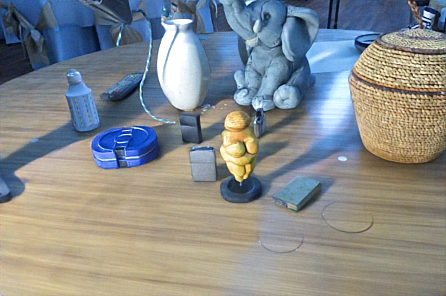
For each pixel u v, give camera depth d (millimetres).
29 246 455
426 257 403
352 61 1050
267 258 416
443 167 554
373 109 530
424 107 482
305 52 754
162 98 884
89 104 727
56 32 3162
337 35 1339
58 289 394
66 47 3275
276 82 754
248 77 801
